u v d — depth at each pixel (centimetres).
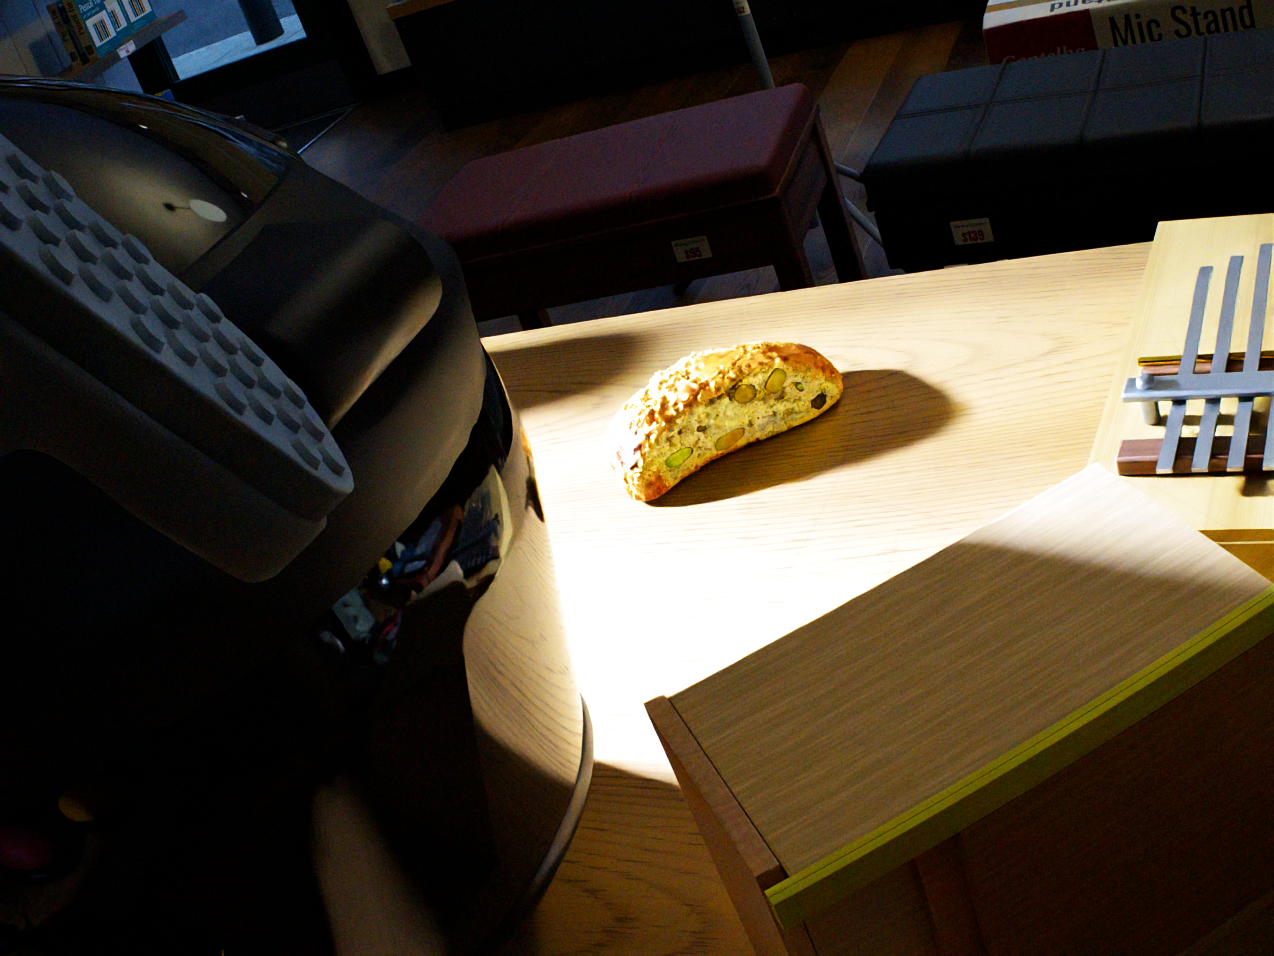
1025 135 165.9
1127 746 24.9
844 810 24.6
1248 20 206.9
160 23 327.5
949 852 24.9
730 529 49.2
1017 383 50.6
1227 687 25.3
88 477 9.0
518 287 202.0
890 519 46.4
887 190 173.7
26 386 8.1
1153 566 27.0
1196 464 36.2
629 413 53.3
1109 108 165.5
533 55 417.5
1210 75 163.7
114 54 313.4
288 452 9.8
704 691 28.7
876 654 27.8
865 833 24.0
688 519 50.6
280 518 9.9
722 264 191.1
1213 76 163.4
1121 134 158.1
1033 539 29.1
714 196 183.2
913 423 50.8
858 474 49.3
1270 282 43.7
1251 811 27.1
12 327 7.8
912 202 173.3
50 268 8.0
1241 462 35.5
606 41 407.0
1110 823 25.6
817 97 353.7
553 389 63.1
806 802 25.1
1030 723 24.7
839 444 51.3
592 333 66.6
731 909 34.8
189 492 9.3
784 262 187.7
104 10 314.9
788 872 23.9
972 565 29.1
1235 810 26.9
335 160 470.0
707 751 27.2
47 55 324.2
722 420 52.4
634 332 65.1
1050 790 24.6
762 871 24.1
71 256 8.6
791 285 189.3
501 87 427.4
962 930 25.9
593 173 200.4
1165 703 24.8
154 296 9.5
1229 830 27.1
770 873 24.1
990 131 170.6
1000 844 24.7
